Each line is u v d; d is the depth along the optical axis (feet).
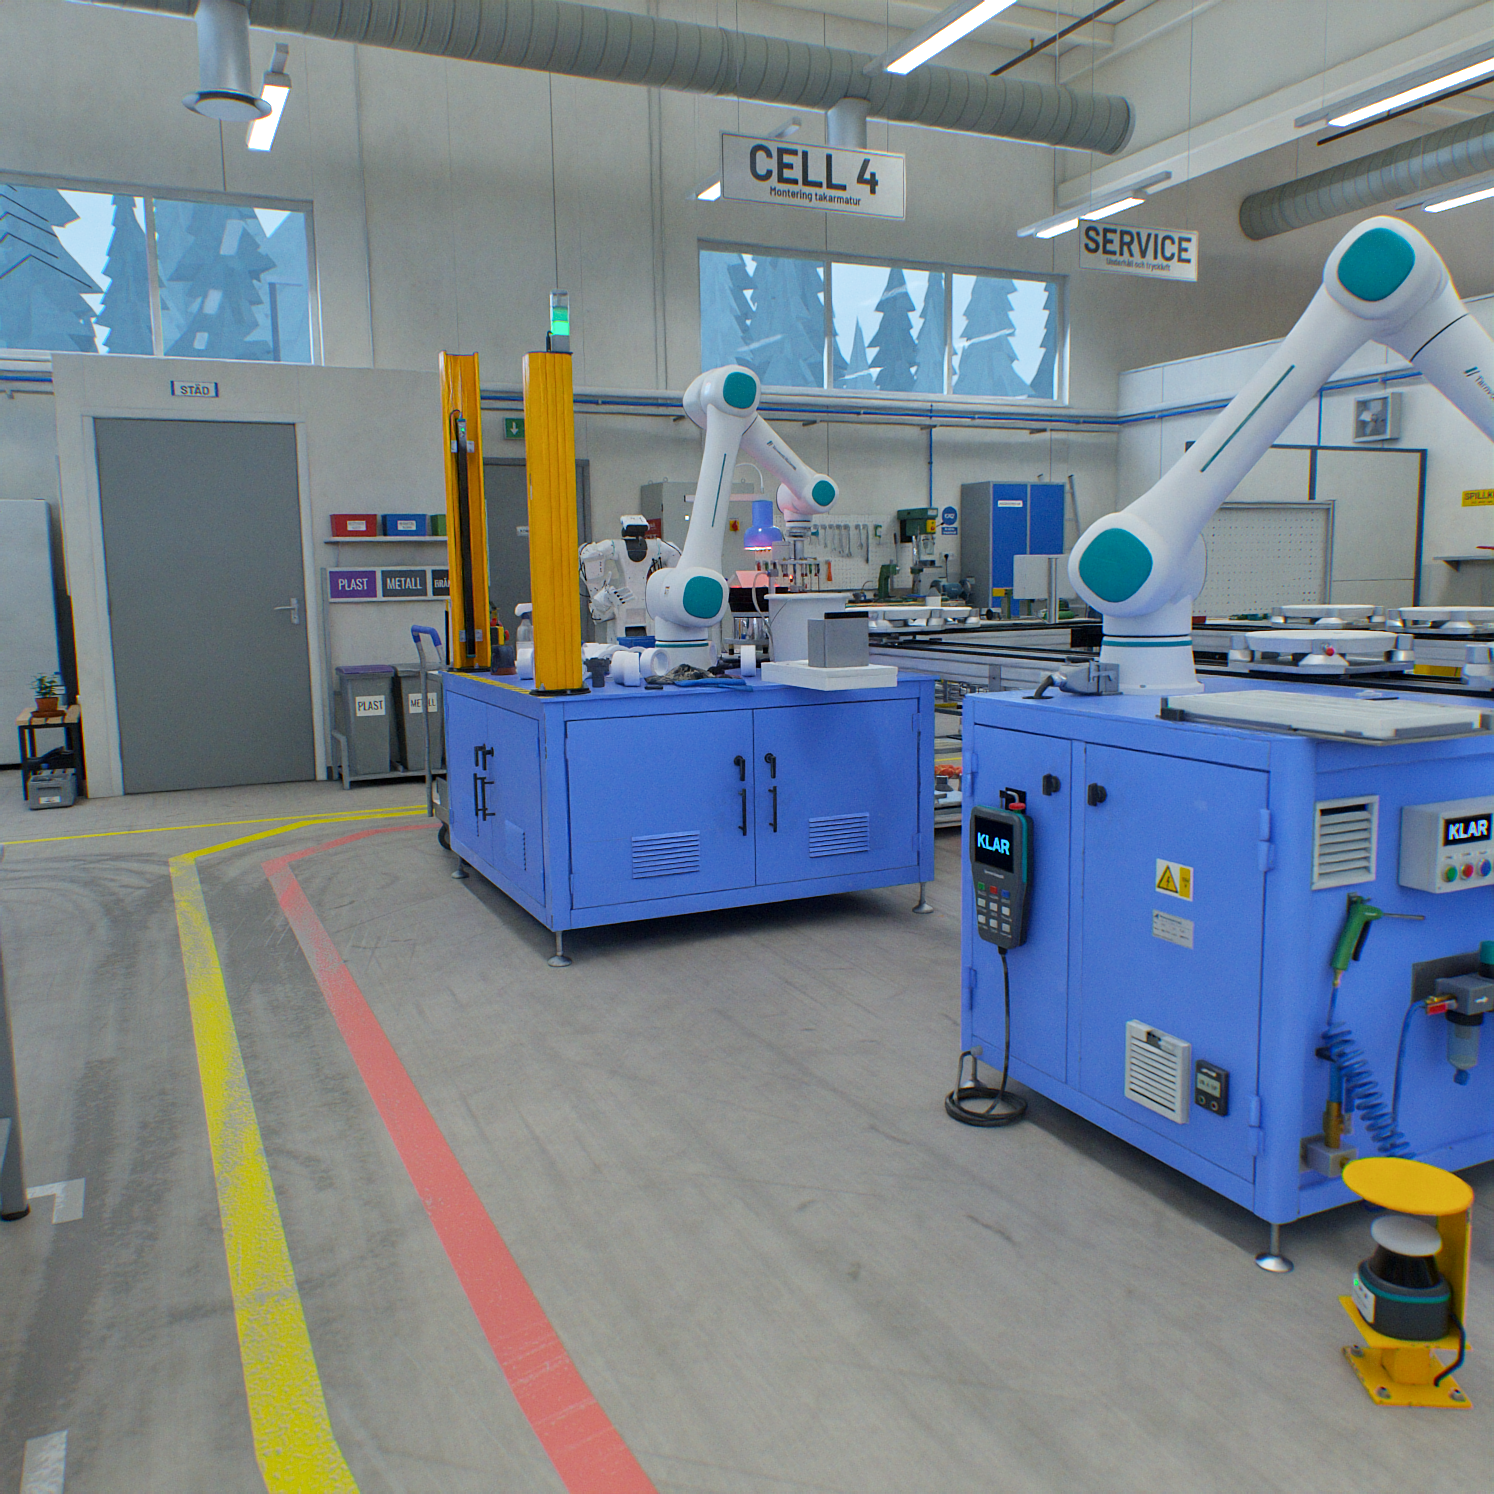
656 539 21.597
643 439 35.037
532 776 13.191
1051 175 39.522
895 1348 6.525
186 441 23.845
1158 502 8.667
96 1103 9.788
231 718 24.699
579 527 34.417
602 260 34.023
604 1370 6.387
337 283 31.372
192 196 30.110
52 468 29.294
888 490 38.371
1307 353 8.083
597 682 13.680
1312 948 7.044
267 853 18.699
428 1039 11.025
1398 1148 6.702
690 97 34.525
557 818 12.837
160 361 23.517
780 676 13.738
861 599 37.612
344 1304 7.010
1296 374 8.136
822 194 22.523
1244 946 7.167
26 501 27.202
